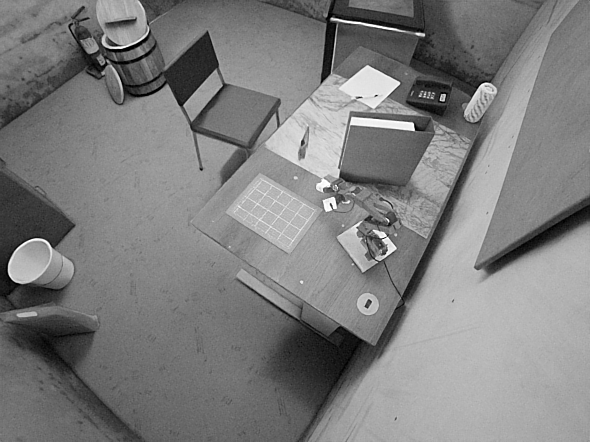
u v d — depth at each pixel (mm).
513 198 559
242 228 1131
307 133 1212
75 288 1743
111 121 2347
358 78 1493
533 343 325
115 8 1997
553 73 708
